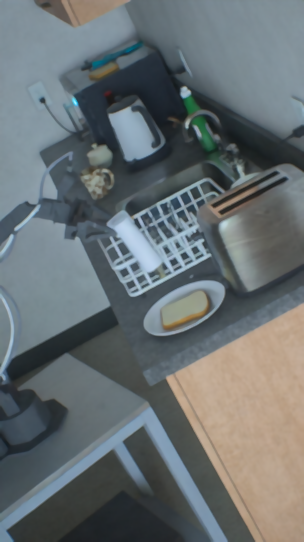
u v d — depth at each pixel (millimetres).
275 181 1974
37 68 3823
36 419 2178
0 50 3762
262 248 1942
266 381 2001
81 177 2997
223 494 2898
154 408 3525
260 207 1914
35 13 3742
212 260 2232
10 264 4089
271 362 1988
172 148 3145
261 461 2071
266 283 1971
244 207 1924
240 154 2784
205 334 1934
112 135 3402
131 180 3040
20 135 3903
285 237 1945
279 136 2469
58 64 3837
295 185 1921
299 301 1938
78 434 2126
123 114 3042
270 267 1960
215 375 1967
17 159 3936
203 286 2098
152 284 2205
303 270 1984
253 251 1940
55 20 3771
